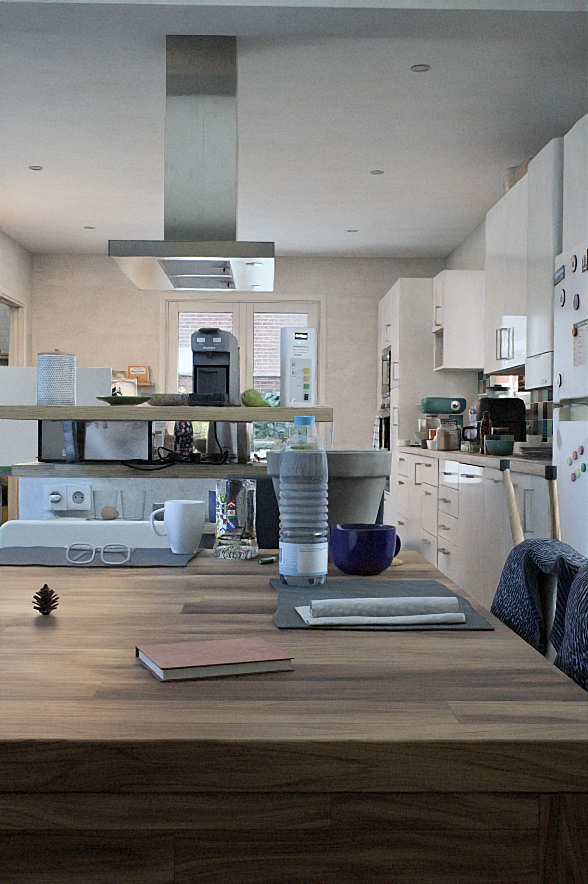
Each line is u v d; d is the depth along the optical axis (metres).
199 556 2.044
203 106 3.967
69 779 0.838
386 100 4.775
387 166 5.970
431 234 8.030
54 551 2.093
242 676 1.055
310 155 5.743
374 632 1.290
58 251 8.933
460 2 3.506
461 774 0.845
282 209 7.159
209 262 3.806
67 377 3.145
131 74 4.451
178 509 2.035
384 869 0.851
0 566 1.875
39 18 3.612
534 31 3.696
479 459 4.573
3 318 10.684
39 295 9.051
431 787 0.845
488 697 0.979
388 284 9.115
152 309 9.074
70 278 9.054
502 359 5.310
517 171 5.319
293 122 5.128
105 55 4.226
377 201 6.886
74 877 0.846
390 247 8.614
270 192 6.648
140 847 0.846
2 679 1.035
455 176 6.193
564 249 4.212
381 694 0.987
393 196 6.735
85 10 3.540
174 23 3.648
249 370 9.101
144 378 8.953
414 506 6.730
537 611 1.532
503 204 5.319
